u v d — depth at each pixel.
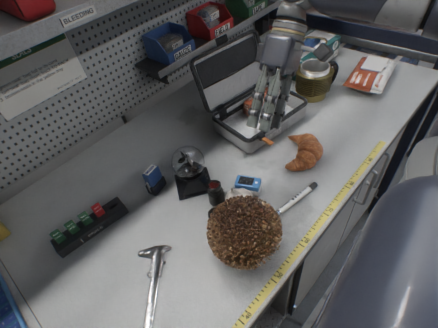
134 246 0.682
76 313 0.595
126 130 0.973
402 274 0.111
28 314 0.605
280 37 0.535
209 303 0.579
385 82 0.924
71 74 0.839
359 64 0.984
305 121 0.903
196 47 1.001
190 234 0.686
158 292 0.605
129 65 0.963
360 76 0.938
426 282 0.106
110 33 0.870
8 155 0.816
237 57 0.877
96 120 0.965
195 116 0.982
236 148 0.859
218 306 0.573
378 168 1.148
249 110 0.597
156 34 0.970
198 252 0.654
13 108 0.770
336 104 0.941
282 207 0.691
